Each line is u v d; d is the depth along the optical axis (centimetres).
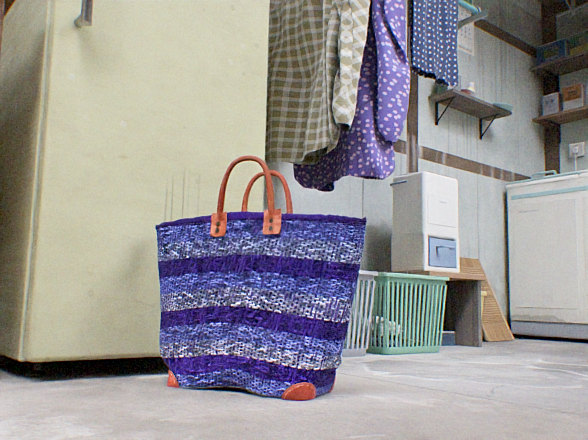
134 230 122.9
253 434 72.1
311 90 194.2
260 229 106.4
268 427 76.2
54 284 111.8
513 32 354.9
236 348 102.3
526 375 144.2
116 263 119.8
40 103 119.9
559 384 129.2
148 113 127.3
